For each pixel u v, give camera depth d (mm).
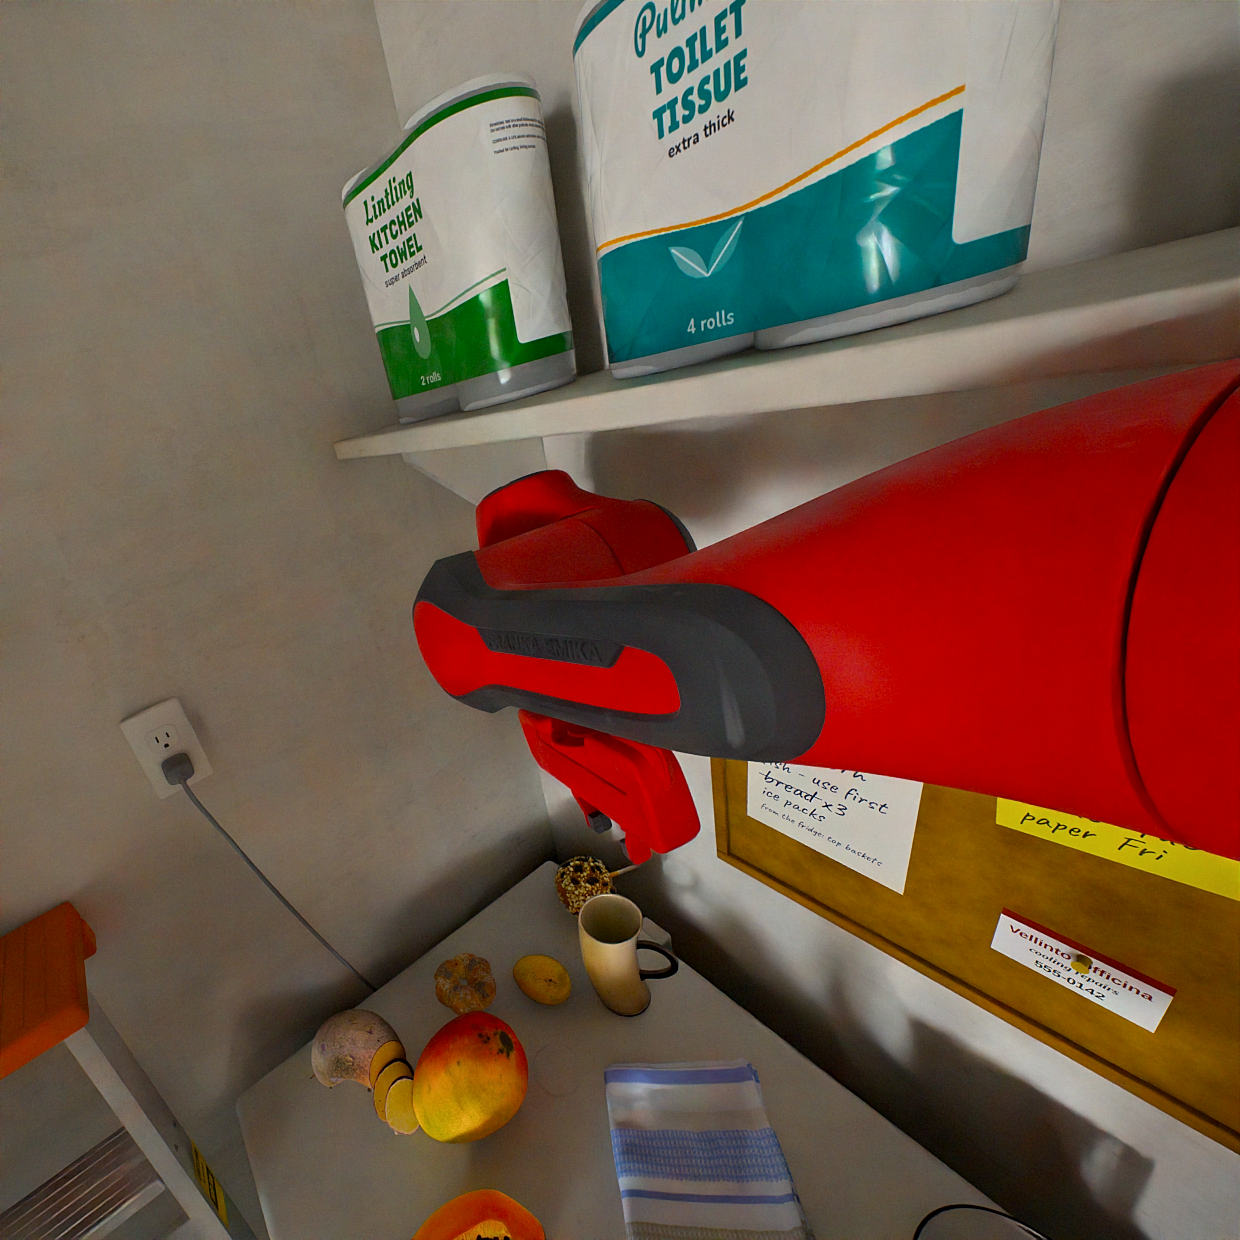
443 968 852
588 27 318
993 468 136
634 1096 658
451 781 964
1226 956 372
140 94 563
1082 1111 497
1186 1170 449
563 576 319
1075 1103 499
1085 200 303
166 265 604
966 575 132
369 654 831
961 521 135
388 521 800
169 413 635
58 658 632
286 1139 725
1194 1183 448
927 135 232
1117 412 123
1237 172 265
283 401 694
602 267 376
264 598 734
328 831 861
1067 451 125
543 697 259
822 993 697
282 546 732
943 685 138
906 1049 627
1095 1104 486
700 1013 732
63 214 553
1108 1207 513
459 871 1020
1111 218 299
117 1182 616
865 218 251
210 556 690
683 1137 614
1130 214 294
